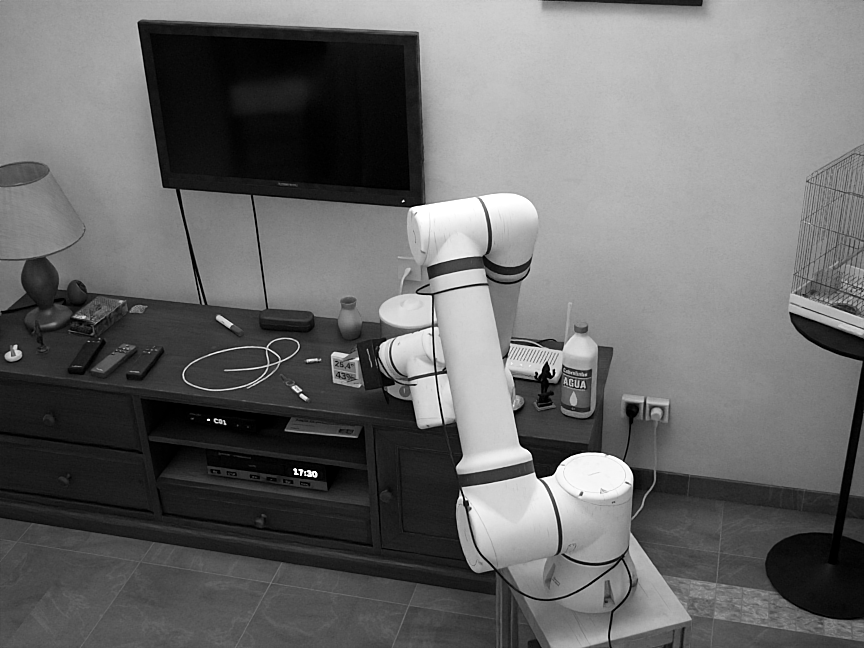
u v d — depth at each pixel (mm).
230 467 3386
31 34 3422
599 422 3363
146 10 3293
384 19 3131
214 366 3305
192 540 3464
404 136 3131
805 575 3264
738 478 3550
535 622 2492
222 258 3635
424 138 3269
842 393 3325
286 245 3553
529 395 3130
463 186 3310
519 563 2412
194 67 3189
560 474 2441
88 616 3246
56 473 3497
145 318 3554
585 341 2942
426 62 3159
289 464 3320
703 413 3471
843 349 2763
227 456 3365
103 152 3557
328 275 3567
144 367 3276
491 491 2364
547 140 3180
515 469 2374
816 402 3359
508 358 3228
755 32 2906
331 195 3274
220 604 3271
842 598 3190
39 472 3513
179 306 3612
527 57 3083
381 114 3117
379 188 3226
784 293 3222
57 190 3351
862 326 2790
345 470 3424
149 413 3329
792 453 3460
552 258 3349
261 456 3335
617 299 3360
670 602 2515
